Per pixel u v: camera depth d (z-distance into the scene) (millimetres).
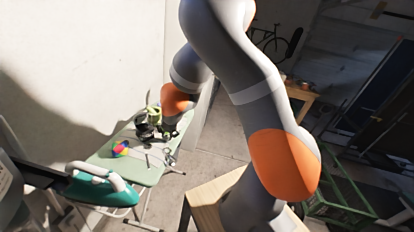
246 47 305
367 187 2025
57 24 538
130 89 1047
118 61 870
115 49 826
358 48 3838
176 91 584
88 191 522
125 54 911
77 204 537
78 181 532
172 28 1271
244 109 366
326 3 3571
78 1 585
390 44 3686
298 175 319
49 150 623
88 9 630
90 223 999
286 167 322
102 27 714
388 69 1911
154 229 1186
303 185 321
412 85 1613
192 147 1918
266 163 343
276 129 334
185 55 431
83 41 644
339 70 4155
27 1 450
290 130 333
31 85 511
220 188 695
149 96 1340
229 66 319
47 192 636
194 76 450
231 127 2606
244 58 309
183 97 602
